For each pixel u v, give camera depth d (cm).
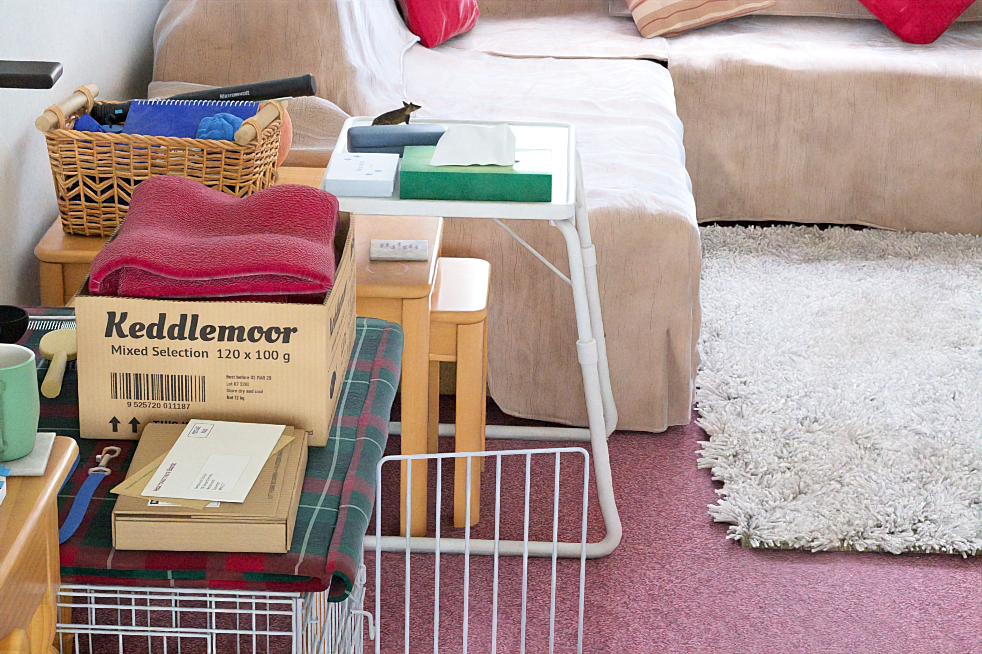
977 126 535.8
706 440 423.6
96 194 364.3
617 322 417.0
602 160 442.3
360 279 367.3
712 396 438.4
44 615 228.4
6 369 215.7
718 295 494.7
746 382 447.9
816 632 350.8
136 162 360.4
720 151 538.7
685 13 555.0
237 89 368.3
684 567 371.7
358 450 271.3
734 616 355.3
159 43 443.5
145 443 259.6
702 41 549.6
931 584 367.7
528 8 578.5
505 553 373.6
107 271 267.4
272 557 242.9
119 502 243.9
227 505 243.8
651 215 415.5
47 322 311.8
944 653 345.2
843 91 533.4
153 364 268.6
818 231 542.6
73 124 401.9
